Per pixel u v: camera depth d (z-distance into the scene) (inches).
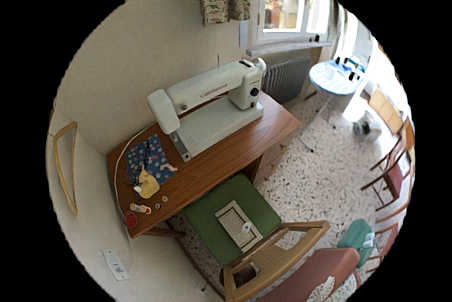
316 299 14.67
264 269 16.01
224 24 22.03
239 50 29.40
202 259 40.59
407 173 28.59
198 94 18.15
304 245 14.77
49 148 6.38
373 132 53.10
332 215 45.76
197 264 39.63
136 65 18.83
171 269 24.53
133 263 14.14
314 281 20.49
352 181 51.79
